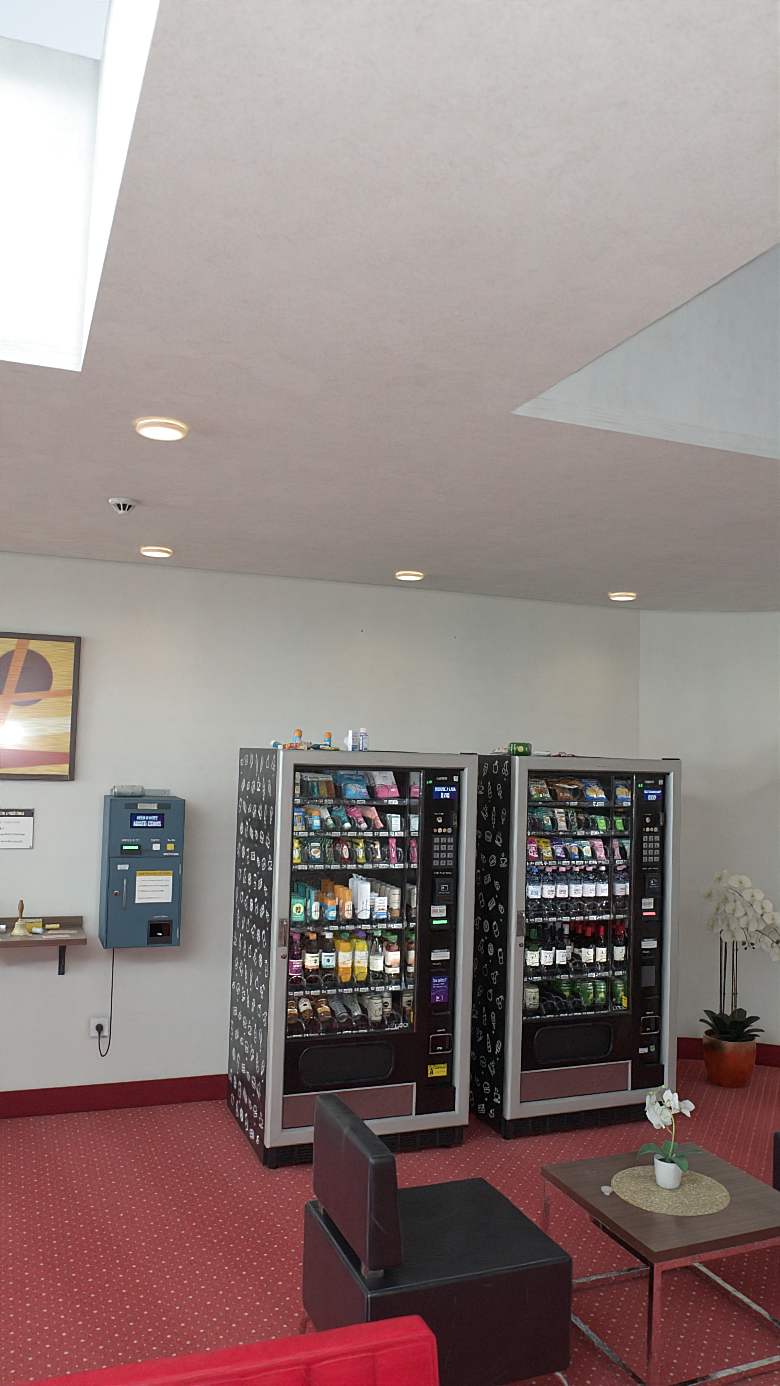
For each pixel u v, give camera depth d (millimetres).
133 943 4766
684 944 6138
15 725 4891
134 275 1951
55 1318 3128
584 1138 4781
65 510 3999
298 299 2041
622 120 1422
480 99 1386
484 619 5856
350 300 2039
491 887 4923
